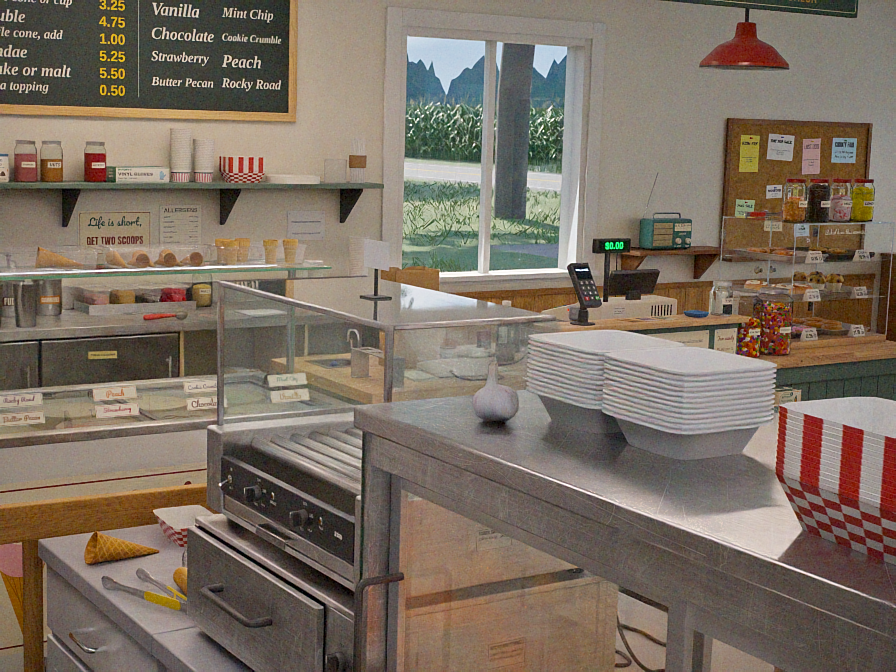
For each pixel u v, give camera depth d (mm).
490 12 7364
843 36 8742
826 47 8678
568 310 5319
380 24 7034
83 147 6329
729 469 1594
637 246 8100
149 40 6408
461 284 7493
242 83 6673
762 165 8510
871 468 1250
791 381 5672
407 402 1916
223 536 2392
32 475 4094
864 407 1407
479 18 7315
